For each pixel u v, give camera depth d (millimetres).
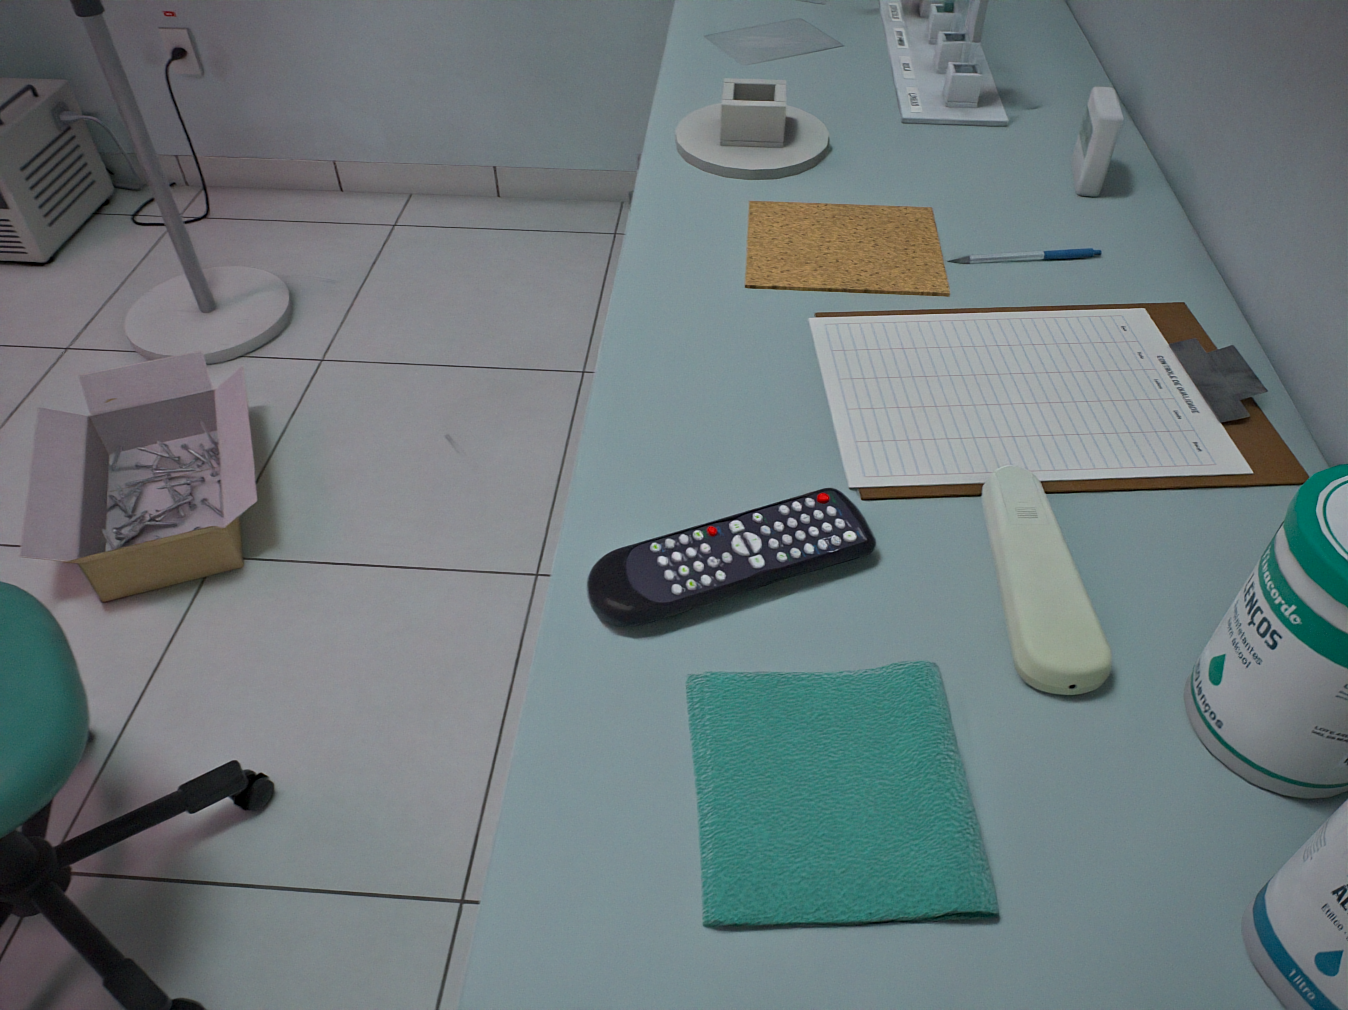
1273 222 856
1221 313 874
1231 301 888
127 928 1363
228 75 2615
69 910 1264
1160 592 650
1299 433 762
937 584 655
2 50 2611
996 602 644
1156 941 492
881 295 893
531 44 2504
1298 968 452
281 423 2111
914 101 1164
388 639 1710
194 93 2657
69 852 1315
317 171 2783
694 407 782
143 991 1209
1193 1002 472
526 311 2405
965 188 1033
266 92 2641
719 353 832
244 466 1814
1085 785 552
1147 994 475
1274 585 495
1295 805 544
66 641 1168
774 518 669
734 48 1298
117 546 1835
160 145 2770
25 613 1156
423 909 1382
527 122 2648
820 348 830
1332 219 770
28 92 2507
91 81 2654
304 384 2204
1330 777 527
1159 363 816
